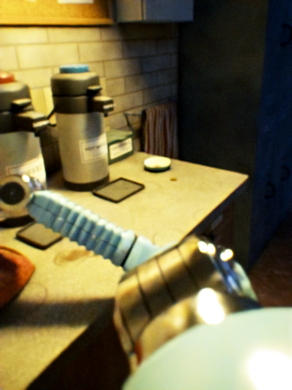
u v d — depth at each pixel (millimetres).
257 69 1504
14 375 469
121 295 250
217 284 230
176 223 814
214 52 1604
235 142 1678
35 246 749
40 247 737
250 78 1535
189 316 200
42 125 734
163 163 1179
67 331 527
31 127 718
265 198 1926
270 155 1848
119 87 1409
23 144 777
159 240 749
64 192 1009
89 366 626
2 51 976
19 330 534
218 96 1659
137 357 207
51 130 1153
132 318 234
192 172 1116
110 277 641
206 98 1703
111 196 960
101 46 1286
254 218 1816
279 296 1754
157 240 750
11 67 1006
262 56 1474
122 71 1407
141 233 779
